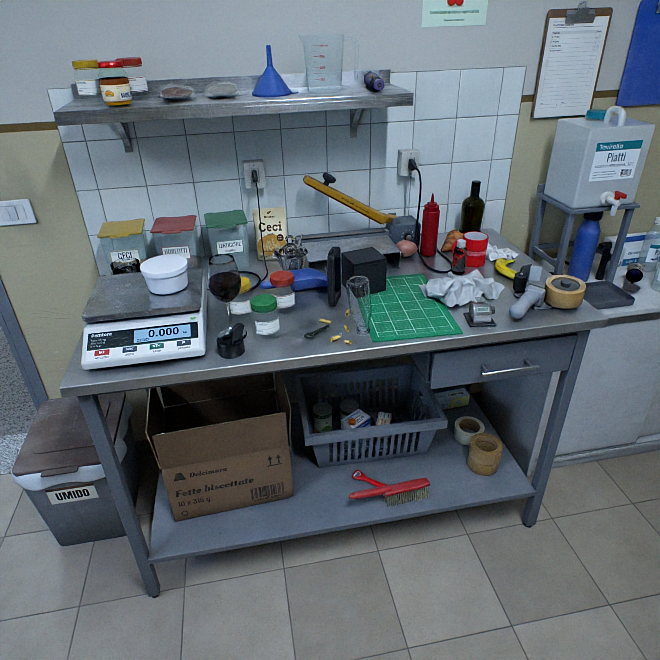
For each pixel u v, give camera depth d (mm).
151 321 1287
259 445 1613
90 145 1593
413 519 1927
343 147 1739
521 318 1401
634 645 1532
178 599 1686
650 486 2031
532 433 1999
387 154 1778
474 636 1565
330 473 1866
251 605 1663
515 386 2088
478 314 1363
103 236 1556
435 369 1408
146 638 1583
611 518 1910
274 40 1540
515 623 1594
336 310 1463
